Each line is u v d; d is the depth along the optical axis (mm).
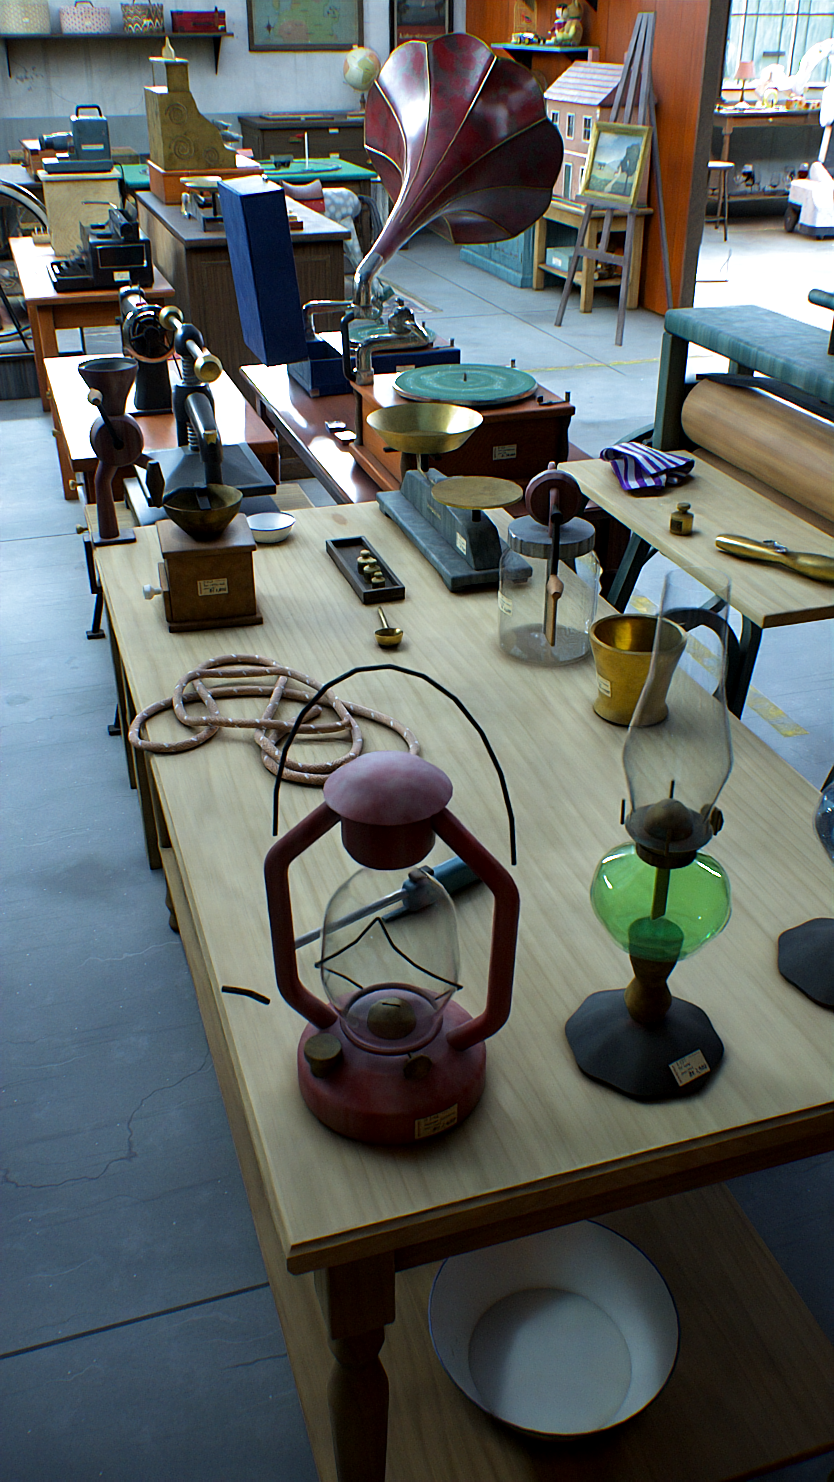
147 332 2778
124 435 1971
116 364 1975
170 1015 2250
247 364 4571
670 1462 1355
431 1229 916
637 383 6052
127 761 2864
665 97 6965
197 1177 1937
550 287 8159
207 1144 1993
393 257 9162
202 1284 1774
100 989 2310
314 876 1261
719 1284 1544
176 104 4881
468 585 1899
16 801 2860
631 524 1833
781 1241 1834
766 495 1919
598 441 5241
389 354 3285
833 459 1726
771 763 1449
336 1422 1078
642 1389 1387
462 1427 1388
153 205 5023
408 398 2572
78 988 2312
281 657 1689
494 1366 1445
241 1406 1619
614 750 1475
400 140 2814
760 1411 1404
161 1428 1594
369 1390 1057
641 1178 969
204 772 1434
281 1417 1606
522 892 1238
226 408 2950
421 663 1673
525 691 1603
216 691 1584
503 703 1576
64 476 4576
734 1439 1376
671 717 1544
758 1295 1530
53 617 3728
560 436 2559
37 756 3033
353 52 9132
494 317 7364
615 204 6540
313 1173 939
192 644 1724
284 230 3054
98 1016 2248
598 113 6966
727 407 1959
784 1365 1451
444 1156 953
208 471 2274
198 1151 1981
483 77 2697
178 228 4490
